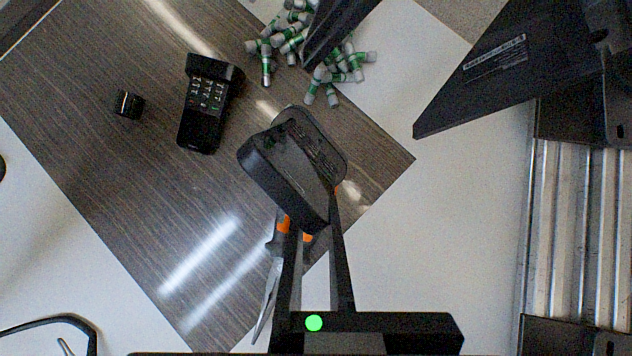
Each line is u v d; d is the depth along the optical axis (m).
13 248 0.355
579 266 0.281
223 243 0.327
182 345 0.319
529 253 0.284
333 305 0.096
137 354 0.060
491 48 0.127
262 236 0.323
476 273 0.298
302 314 0.074
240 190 0.333
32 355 0.335
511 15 0.123
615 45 0.091
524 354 0.253
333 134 0.330
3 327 0.343
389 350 0.072
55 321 0.326
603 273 0.260
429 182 0.315
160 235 0.335
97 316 0.333
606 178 0.270
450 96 0.139
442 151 0.318
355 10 0.081
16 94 0.380
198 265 0.326
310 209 0.106
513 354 0.279
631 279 0.281
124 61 0.370
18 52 0.389
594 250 0.268
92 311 0.335
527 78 0.109
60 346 0.301
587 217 0.283
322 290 0.312
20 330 0.319
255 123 0.341
